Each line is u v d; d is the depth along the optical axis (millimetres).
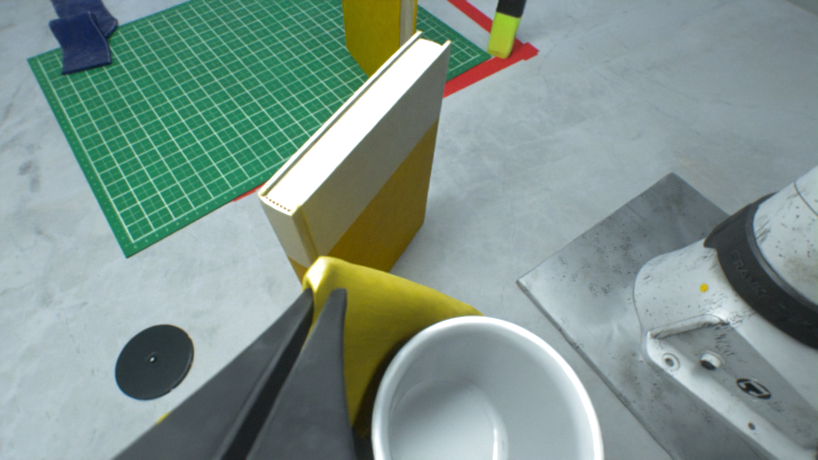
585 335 401
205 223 474
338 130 230
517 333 236
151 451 67
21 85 594
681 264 376
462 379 369
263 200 200
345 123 233
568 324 406
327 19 683
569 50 652
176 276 439
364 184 258
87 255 451
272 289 433
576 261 443
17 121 556
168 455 66
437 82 284
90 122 552
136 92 584
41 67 610
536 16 701
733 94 602
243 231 469
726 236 324
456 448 348
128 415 367
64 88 587
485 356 284
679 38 673
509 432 339
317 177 212
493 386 332
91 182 499
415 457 345
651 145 547
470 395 370
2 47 639
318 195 210
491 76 617
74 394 376
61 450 352
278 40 652
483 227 476
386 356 245
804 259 265
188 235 466
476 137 551
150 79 599
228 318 415
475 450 348
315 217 220
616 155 537
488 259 454
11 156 524
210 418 74
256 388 83
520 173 519
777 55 652
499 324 237
